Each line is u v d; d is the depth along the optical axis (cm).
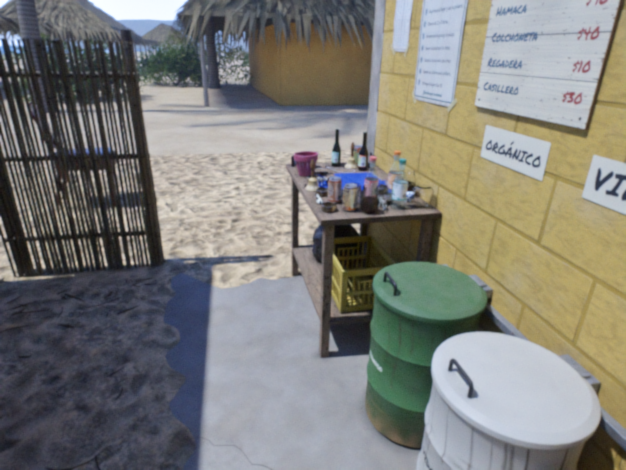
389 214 190.2
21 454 164.1
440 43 185.3
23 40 238.1
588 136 114.7
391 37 237.4
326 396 193.9
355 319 212.8
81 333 234.0
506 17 141.4
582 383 113.3
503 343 128.2
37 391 193.7
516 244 146.1
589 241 116.6
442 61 185.0
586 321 119.5
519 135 140.7
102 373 205.3
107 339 229.5
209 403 188.8
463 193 176.5
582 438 98.6
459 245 182.2
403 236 239.4
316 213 190.1
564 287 126.5
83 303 261.7
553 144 126.9
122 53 249.8
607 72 107.8
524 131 138.5
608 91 107.9
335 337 234.1
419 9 203.0
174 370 207.6
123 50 249.8
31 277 289.5
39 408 184.5
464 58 169.3
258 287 281.9
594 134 112.8
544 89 127.1
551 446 97.1
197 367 210.0
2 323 241.3
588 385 113.4
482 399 107.2
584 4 111.5
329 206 196.2
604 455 116.7
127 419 180.1
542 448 97.4
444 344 128.4
